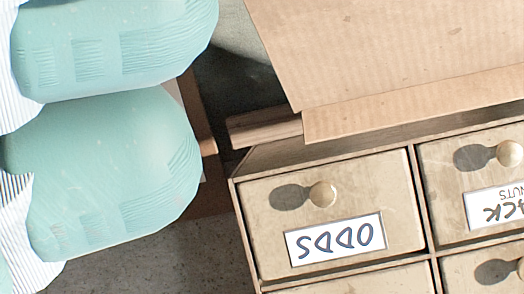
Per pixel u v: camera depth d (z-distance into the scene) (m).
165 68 0.075
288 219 0.598
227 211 0.778
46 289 0.822
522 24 0.544
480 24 0.542
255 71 0.759
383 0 0.518
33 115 0.076
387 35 0.547
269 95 0.761
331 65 0.571
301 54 0.559
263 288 0.612
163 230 0.795
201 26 0.074
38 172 0.077
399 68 0.578
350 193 0.590
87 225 0.080
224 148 0.779
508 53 0.569
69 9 0.068
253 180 0.598
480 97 0.573
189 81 0.729
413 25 0.540
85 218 0.079
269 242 0.603
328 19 0.531
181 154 0.082
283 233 0.601
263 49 0.754
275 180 0.594
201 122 0.744
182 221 0.786
